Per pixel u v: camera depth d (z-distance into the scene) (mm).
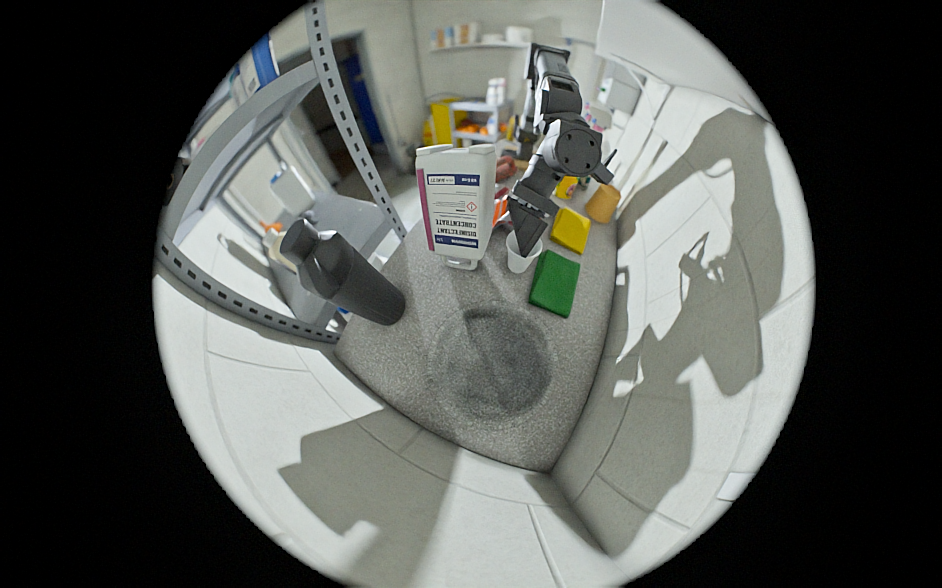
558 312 342
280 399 87
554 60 131
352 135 197
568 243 410
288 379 127
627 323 275
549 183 233
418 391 292
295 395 116
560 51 120
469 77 1087
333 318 559
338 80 90
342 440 115
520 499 128
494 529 65
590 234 442
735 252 58
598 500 82
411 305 362
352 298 205
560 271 381
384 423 209
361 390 262
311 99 1181
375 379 296
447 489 122
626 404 176
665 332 167
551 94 139
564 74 132
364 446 131
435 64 953
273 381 97
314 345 274
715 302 87
